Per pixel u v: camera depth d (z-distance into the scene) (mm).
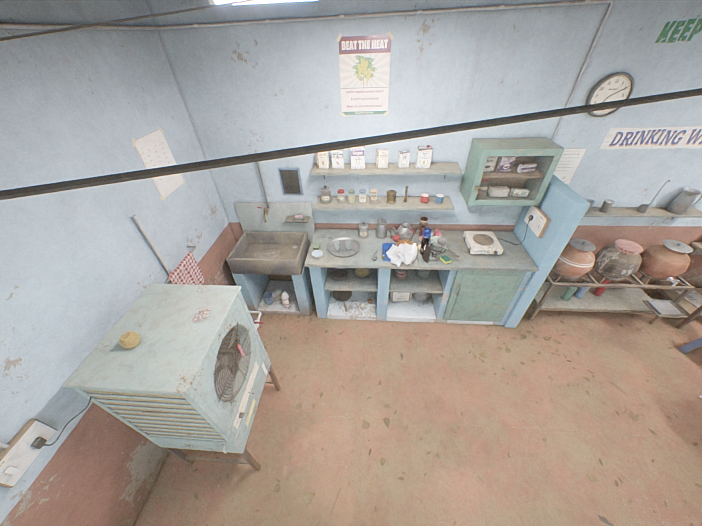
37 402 1246
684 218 2515
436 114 2109
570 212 1960
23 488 1202
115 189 1607
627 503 1786
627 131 2089
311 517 1788
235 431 1609
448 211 2642
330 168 2324
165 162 1992
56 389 1322
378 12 1755
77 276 1407
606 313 2948
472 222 2702
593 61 1836
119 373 1219
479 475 1924
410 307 3011
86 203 1444
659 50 1777
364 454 2044
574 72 1882
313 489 1897
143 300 1557
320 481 1930
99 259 1520
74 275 1393
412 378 2475
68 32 1343
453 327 2880
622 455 1983
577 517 1743
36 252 1231
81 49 1404
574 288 2722
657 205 2453
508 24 1748
